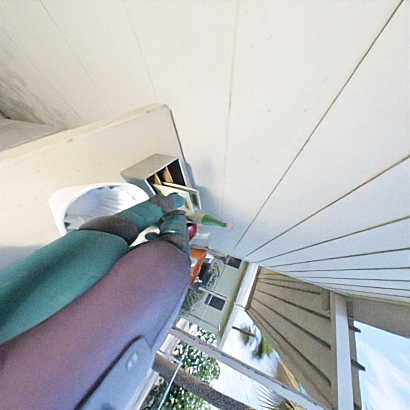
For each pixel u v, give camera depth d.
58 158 0.148
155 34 0.181
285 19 0.140
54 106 0.377
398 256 0.447
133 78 0.243
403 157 0.211
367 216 0.342
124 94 0.274
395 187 0.252
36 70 0.298
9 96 0.404
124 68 0.233
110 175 0.205
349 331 1.218
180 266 0.060
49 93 0.343
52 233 0.172
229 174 0.374
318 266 0.845
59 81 0.298
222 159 0.342
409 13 0.116
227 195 0.474
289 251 0.790
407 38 0.126
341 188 0.297
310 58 0.157
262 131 0.246
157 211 0.077
